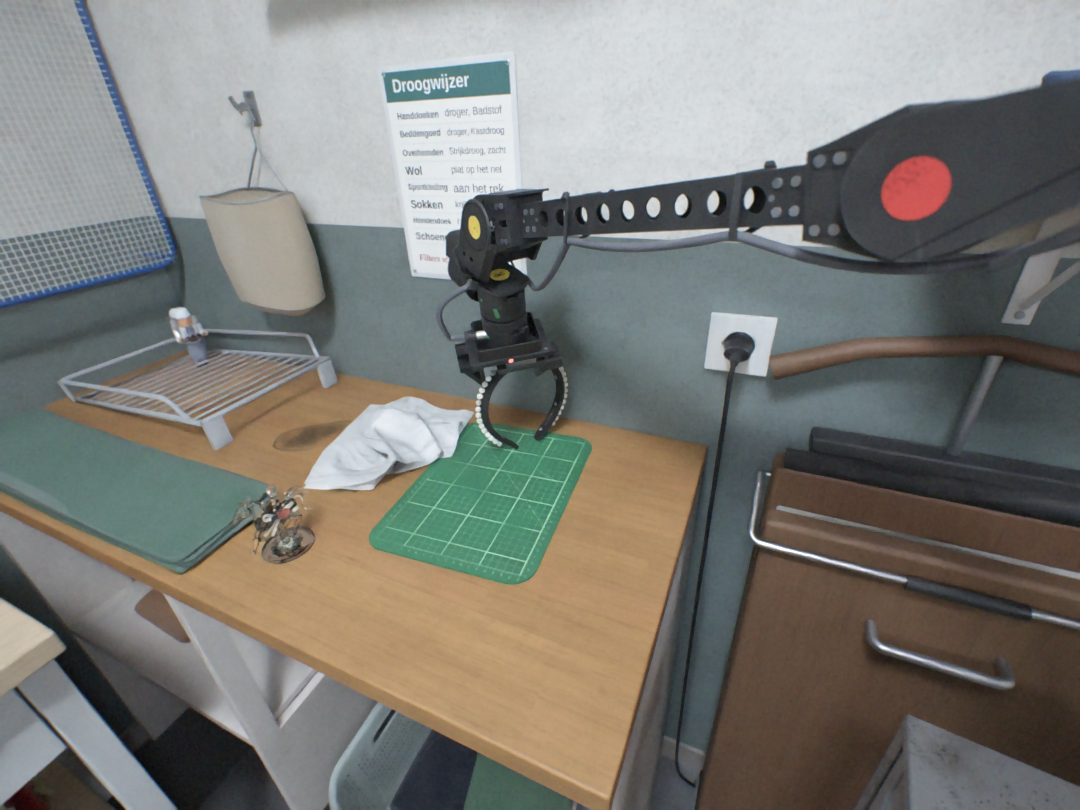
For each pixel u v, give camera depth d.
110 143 1.002
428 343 0.907
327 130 0.790
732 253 0.627
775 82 0.533
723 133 0.573
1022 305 0.523
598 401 0.812
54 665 0.579
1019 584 0.489
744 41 0.528
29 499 0.705
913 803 0.372
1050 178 0.189
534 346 0.644
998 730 0.574
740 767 0.803
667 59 0.563
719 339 0.673
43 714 0.578
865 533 0.551
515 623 0.507
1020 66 0.455
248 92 0.814
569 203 0.440
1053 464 0.588
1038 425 0.577
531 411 0.875
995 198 0.203
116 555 0.615
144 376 1.076
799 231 0.587
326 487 0.708
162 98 0.902
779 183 0.291
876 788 0.462
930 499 0.538
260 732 0.834
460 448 0.781
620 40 0.573
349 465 0.753
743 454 0.749
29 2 0.803
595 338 0.762
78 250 0.913
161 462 0.733
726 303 0.658
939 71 0.478
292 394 0.972
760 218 0.309
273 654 0.977
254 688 0.807
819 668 0.641
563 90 0.622
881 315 0.591
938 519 0.543
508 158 0.686
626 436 0.794
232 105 0.800
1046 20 0.437
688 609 0.943
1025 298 0.524
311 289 0.875
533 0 0.591
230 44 0.791
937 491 0.527
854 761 0.692
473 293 0.630
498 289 0.571
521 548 0.593
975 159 0.204
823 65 0.511
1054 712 0.535
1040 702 0.536
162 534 0.623
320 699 0.955
